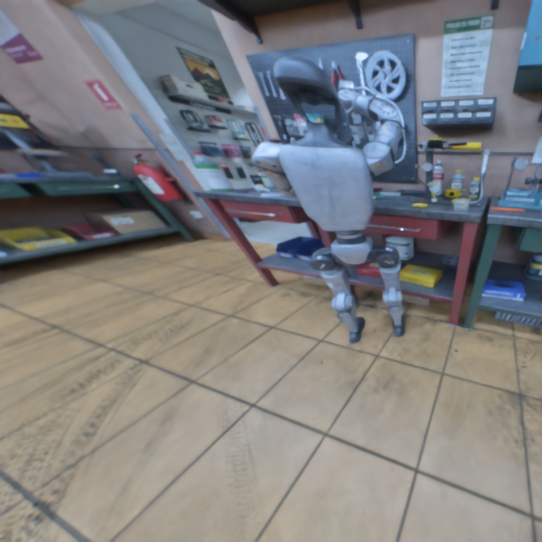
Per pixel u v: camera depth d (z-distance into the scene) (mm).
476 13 760
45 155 1479
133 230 1884
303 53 966
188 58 2259
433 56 866
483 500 535
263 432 656
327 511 509
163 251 1955
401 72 884
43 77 1493
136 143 1673
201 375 825
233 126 2650
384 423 690
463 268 841
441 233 803
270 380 815
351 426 679
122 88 1432
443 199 909
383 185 1317
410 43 846
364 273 1166
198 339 993
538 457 620
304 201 516
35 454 590
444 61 864
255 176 1065
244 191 965
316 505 518
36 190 1442
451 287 1088
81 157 1809
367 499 530
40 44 1327
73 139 1758
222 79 2557
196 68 2331
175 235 2392
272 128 1270
